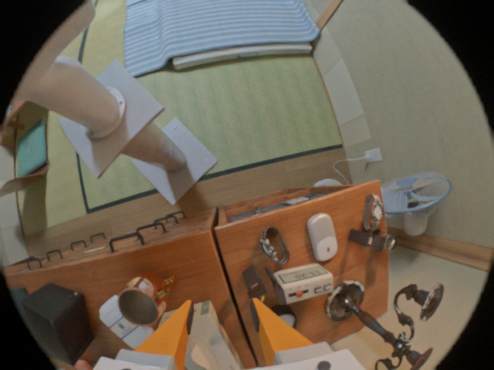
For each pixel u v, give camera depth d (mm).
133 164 1062
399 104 697
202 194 1124
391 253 815
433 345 252
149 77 1050
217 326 356
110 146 363
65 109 219
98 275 355
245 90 1138
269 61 1153
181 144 1084
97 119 307
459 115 402
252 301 155
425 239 714
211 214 750
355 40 768
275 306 408
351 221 432
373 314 459
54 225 983
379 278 454
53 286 320
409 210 463
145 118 373
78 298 323
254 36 1026
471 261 408
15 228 835
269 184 1177
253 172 1161
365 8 567
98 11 915
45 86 146
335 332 442
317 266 398
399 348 221
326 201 421
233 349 390
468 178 437
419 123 625
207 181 1126
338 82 1063
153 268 374
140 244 482
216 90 1114
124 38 968
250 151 1155
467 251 454
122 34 993
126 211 1064
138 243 499
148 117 373
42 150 892
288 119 1182
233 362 351
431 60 416
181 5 944
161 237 510
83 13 103
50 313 224
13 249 753
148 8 977
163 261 377
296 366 64
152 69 1022
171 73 1070
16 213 877
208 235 388
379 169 972
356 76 896
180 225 682
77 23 110
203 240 387
